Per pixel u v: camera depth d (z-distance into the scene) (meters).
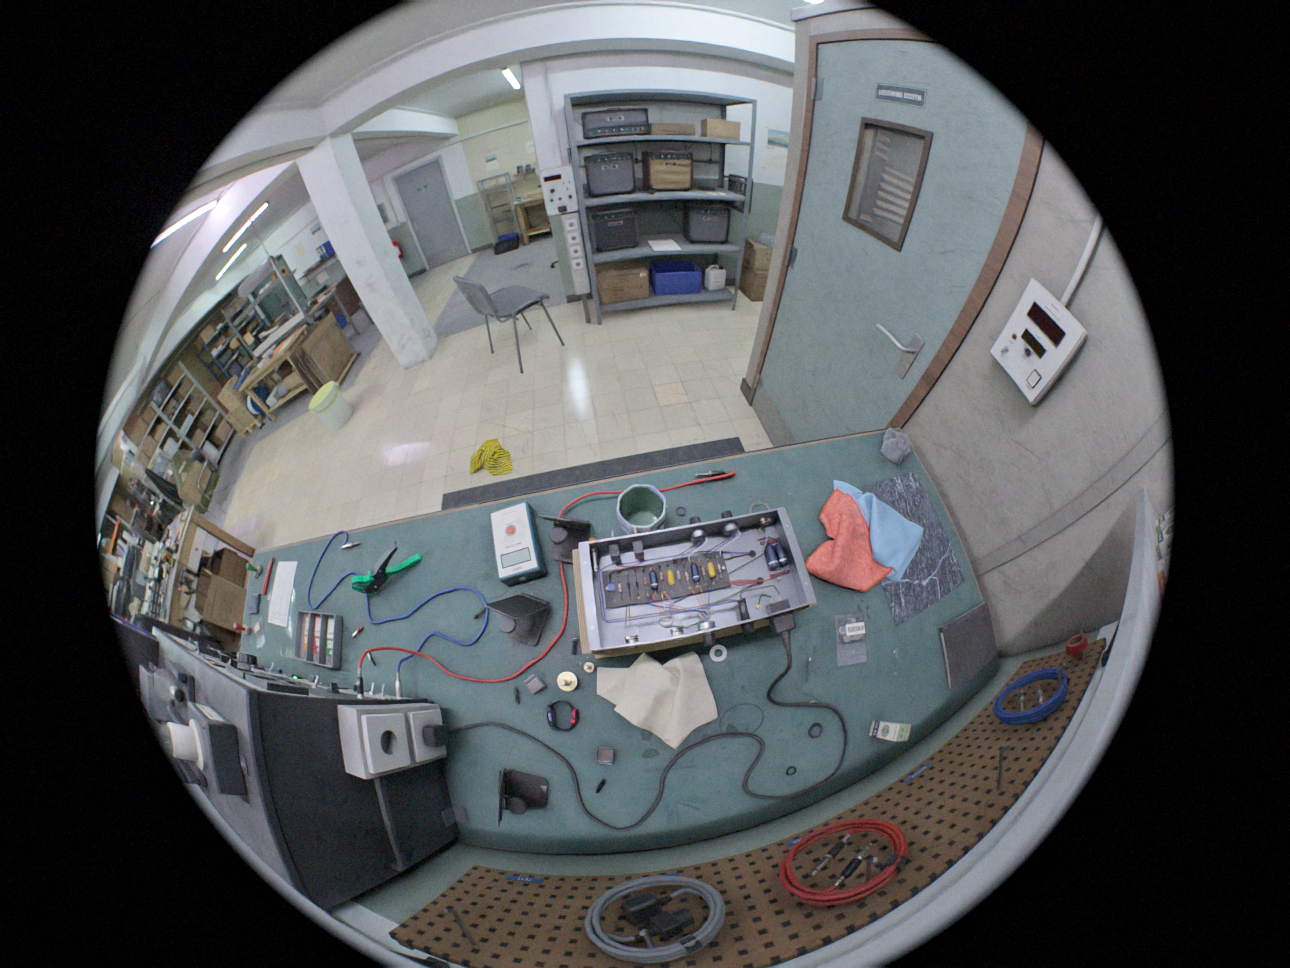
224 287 1.604
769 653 0.479
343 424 2.183
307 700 0.192
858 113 0.327
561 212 1.623
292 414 2.524
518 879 0.203
